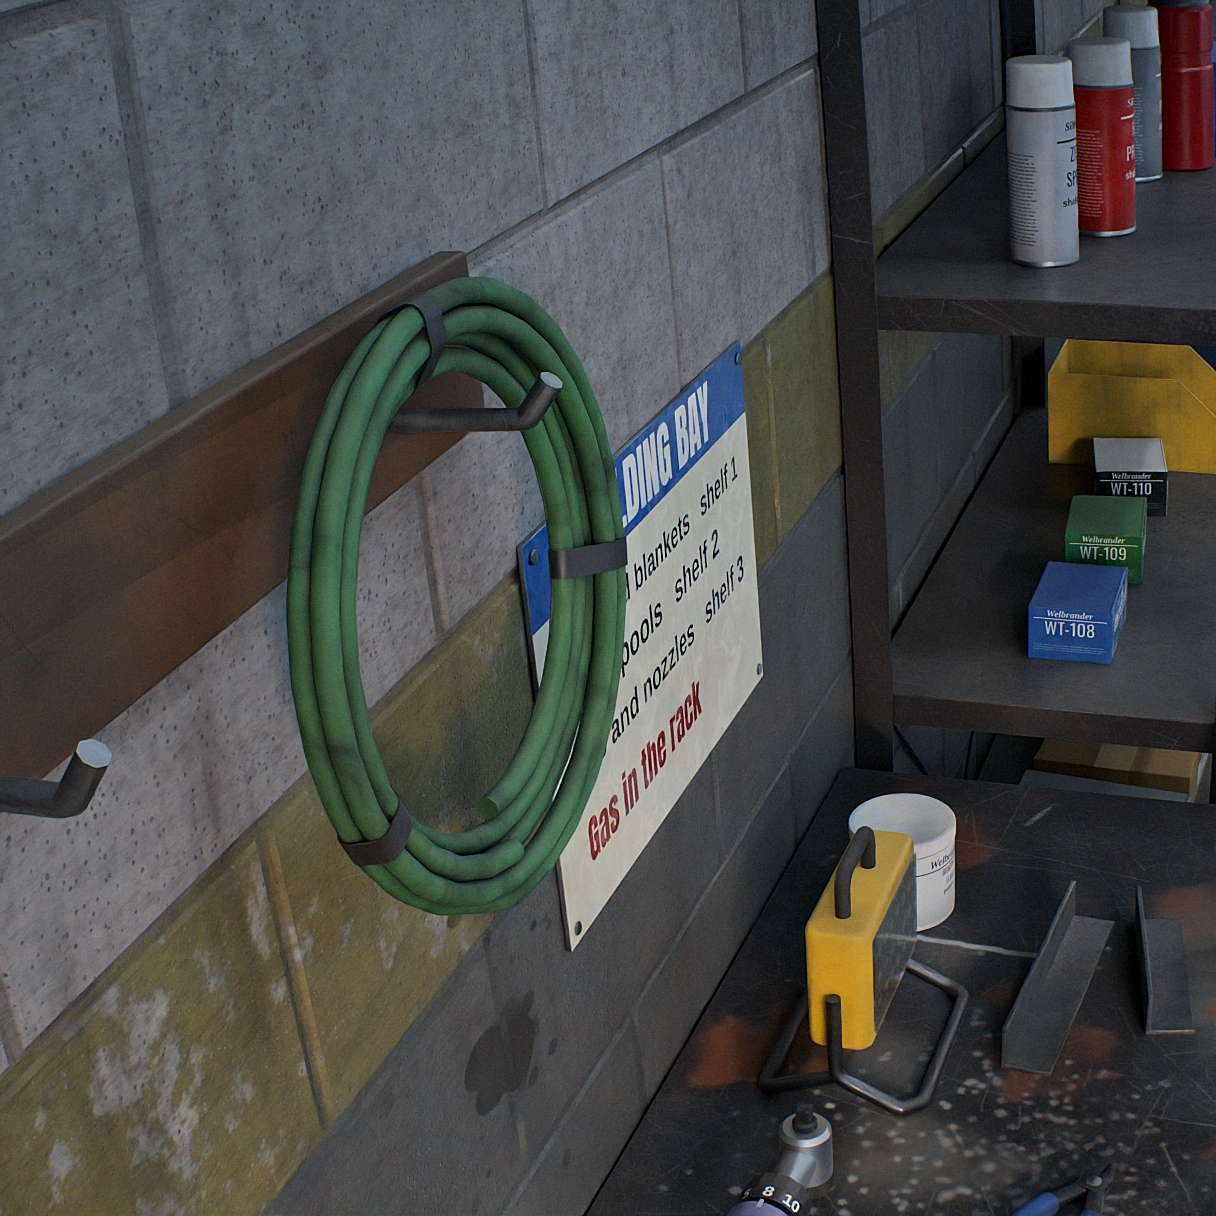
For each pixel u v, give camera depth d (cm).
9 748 70.5
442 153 102.8
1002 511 232.4
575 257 120.5
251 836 91.5
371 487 95.1
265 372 85.3
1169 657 193.4
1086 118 183.2
